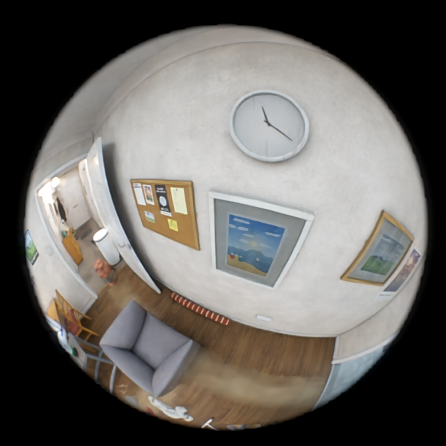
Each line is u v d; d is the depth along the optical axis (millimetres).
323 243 427
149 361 507
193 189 553
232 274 756
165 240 908
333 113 173
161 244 977
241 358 918
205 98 302
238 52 119
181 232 742
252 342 1092
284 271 567
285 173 368
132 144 542
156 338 726
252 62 150
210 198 519
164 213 715
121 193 887
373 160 168
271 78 184
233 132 326
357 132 158
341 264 425
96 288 1295
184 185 547
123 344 489
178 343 752
